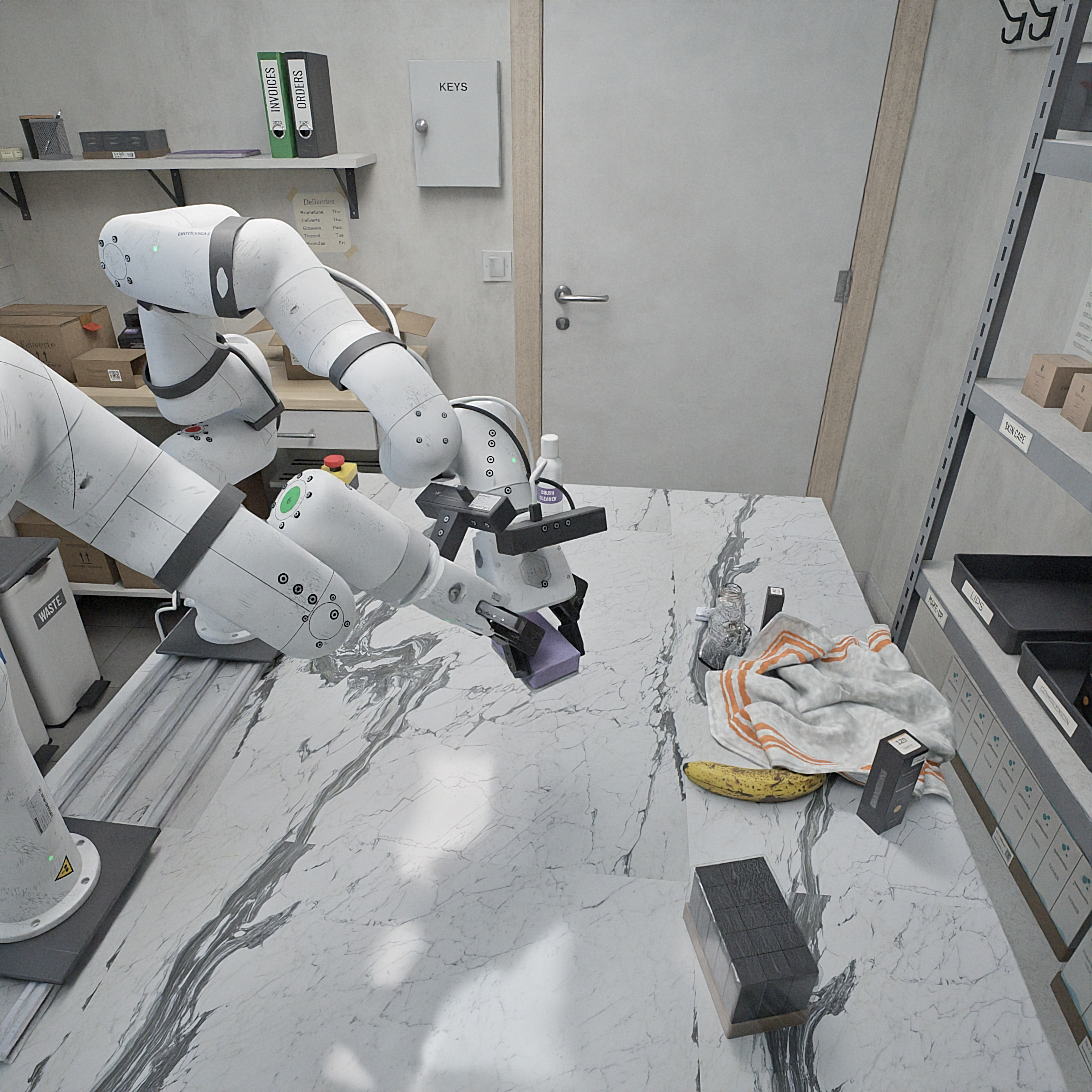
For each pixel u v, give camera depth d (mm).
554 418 2487
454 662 1139
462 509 752
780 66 1957
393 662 1138
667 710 1052
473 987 721
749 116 2020
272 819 889
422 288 2293
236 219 779
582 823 887
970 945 756
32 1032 677
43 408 478
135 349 2078
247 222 781
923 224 2130
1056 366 1082
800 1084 647
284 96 1864
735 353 2348
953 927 773
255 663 1107
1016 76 1827
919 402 2349
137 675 1112
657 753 983
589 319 2318
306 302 792
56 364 2047
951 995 712
